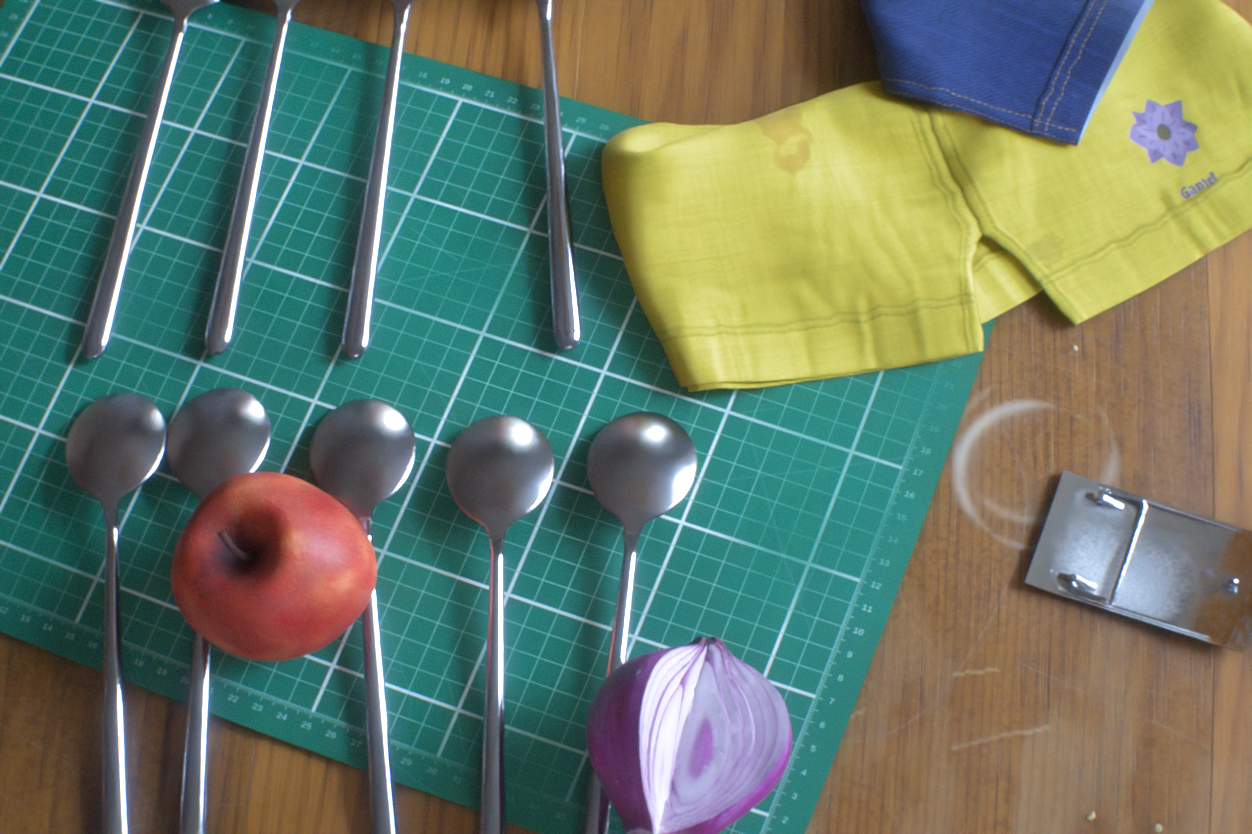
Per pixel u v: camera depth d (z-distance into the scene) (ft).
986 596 2.404
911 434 2.466
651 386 2.499
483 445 2.446
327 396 2.510
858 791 2.331
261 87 2.664
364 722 2.369
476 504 2.405
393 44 2.642
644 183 2.485
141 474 2.437
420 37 2.692
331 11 2.712
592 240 2.569
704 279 2.503
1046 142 2.558
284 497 2.256
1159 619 2.376
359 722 2.370
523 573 2.425
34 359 2.542
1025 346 2.511
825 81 2.647
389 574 2.430
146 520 2.464
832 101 2.574
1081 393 2.487
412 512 2.455
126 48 2.695
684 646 2.247
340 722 2.370
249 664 2.398
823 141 2.547
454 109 2.640
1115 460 2.456
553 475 2.465
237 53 2.684
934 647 2.386
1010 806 2.317
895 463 2.455
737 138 2.521
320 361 2.526
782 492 2.447
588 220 2.578
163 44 2.694
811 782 2.327
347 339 2.507
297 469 2.479
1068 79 2.566
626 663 2.225
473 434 2.464
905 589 2.411
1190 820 2.300
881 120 2.557
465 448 2.450
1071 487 2.434
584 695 2.372
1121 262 2.535
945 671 2.375
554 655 2.389
